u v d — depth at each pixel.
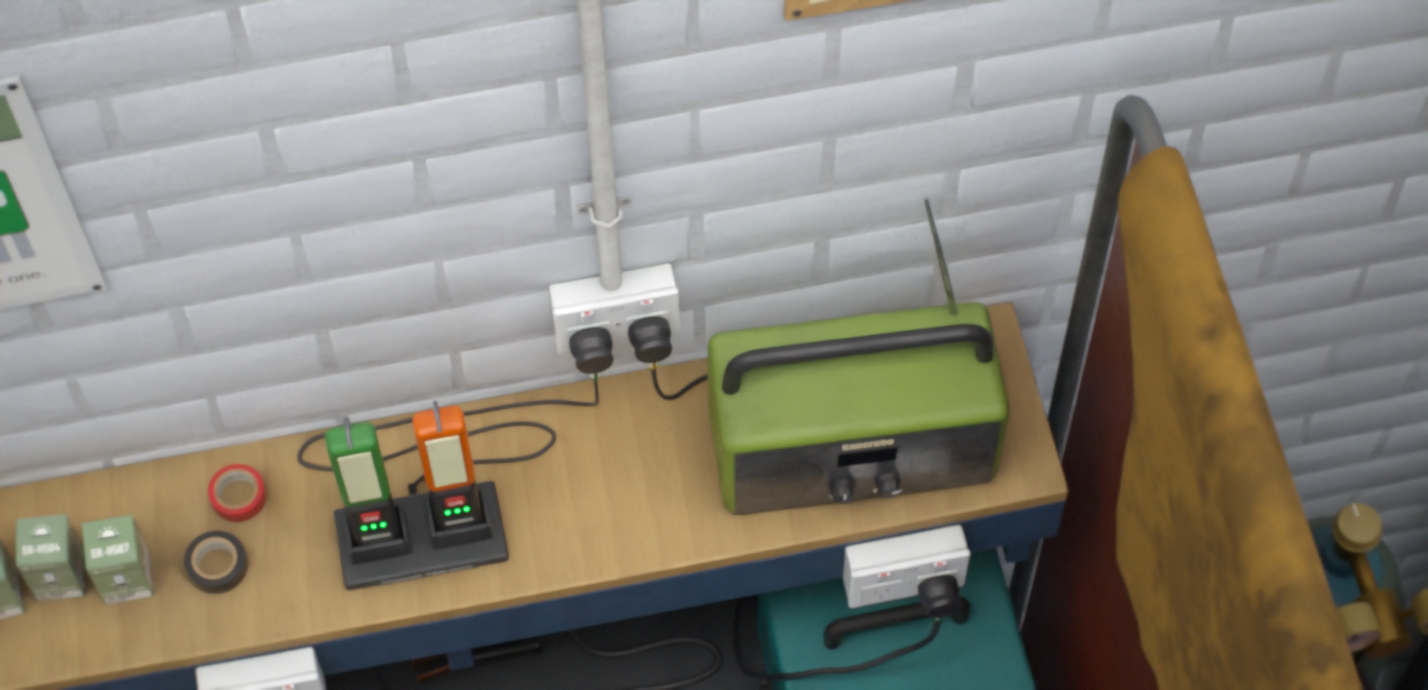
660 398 2.688
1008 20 2.296
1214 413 2.172
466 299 2.524
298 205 2.326
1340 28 2.409
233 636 2.572
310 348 2.542
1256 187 2.634
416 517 2.614
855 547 2.635
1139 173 2.276
